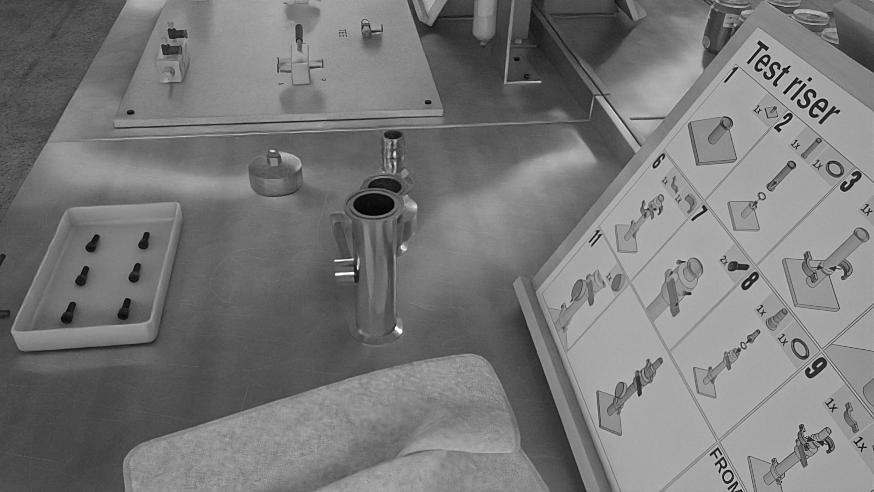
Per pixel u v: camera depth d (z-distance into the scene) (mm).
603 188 917
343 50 1216
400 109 1048
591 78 1088
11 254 776
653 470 513
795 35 546
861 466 393
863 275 431
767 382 461
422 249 804
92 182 893
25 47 3361
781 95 536
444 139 1006
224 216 844
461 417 590
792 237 484
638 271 600
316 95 1077
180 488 553
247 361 662
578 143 1008
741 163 546
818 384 431
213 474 563
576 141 1013
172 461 572
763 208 513
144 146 967
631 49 1289
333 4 1395
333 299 734
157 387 635
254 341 683
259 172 869
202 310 715
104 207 809
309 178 915
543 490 561
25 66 3195
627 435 546
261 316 710
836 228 458
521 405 630
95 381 638
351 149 976
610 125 987
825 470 409
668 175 611
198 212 848
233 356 667
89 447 583
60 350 666
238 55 1186
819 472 412
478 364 665
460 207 873
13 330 650
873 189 446
